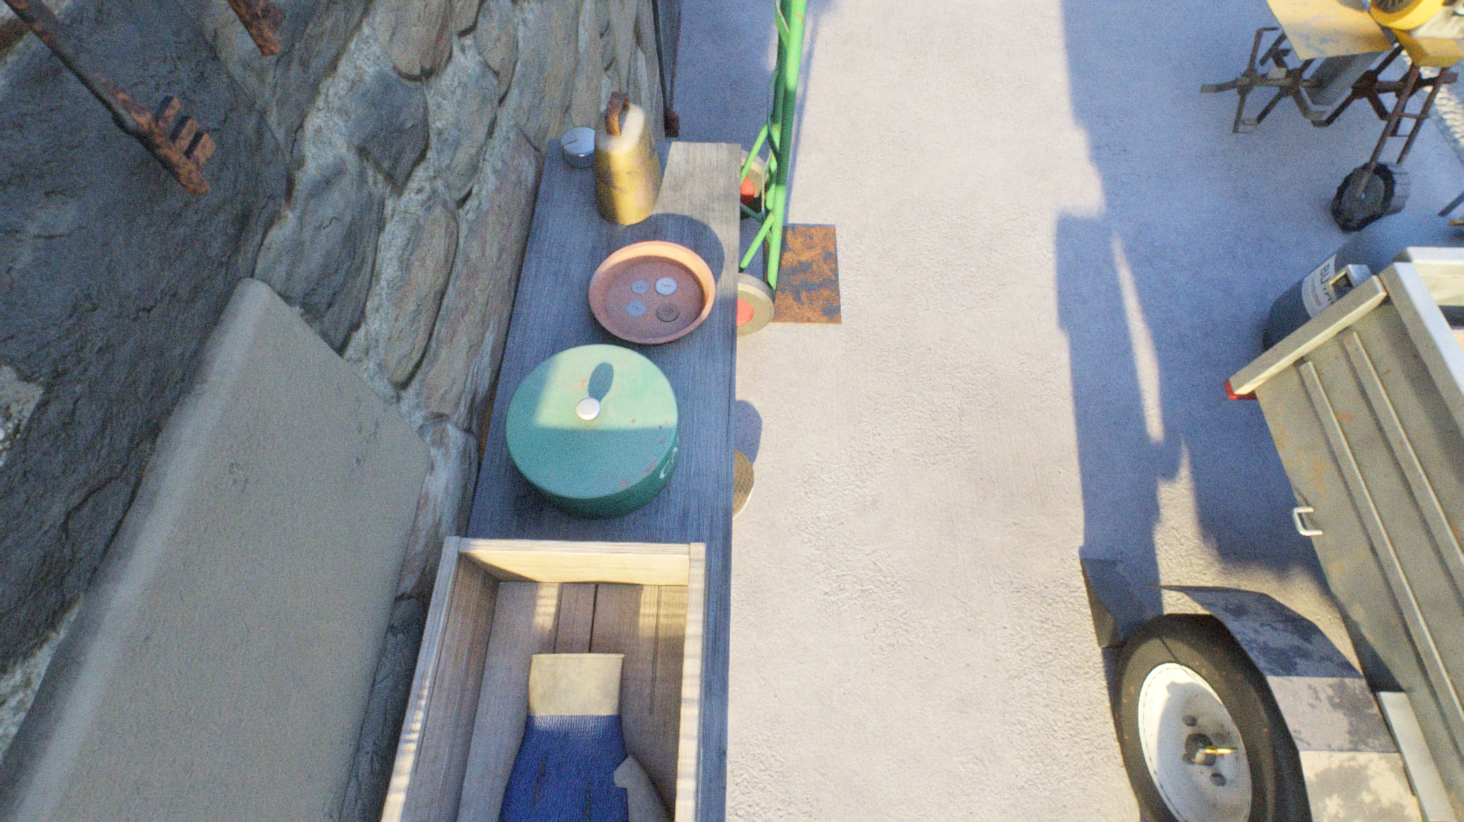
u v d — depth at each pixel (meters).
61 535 0.247
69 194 0.245
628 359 0.595
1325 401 1.091
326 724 0.397
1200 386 1.792
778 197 1.443
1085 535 1.601
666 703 0.519
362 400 0.427
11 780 0.234
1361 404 1.034
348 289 0.426
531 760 0.476
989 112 2.275
